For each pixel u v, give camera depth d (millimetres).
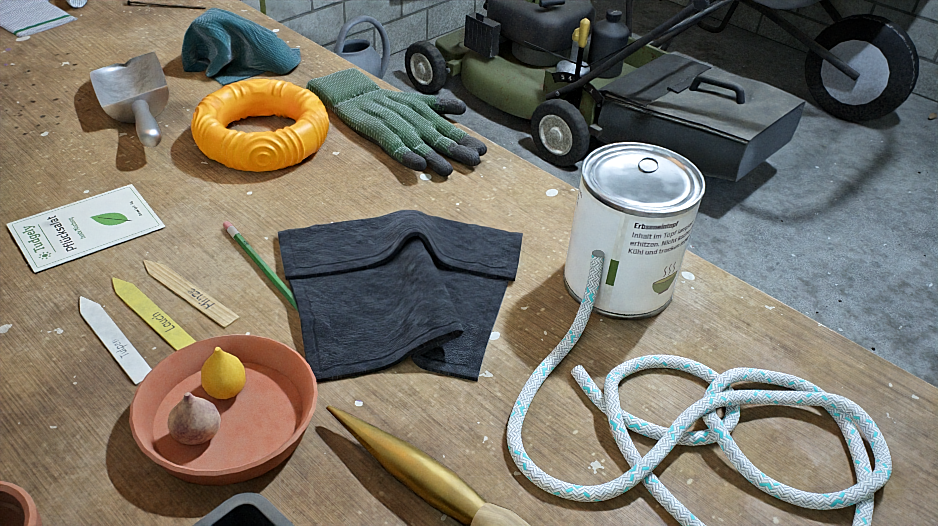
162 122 908
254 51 980
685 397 648
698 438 606
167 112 924
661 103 2230
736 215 2298
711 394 629
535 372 646
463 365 655
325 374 640
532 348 679
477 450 599
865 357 692
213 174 839
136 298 695
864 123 2723
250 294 709
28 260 722
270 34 984
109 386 625
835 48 2625
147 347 657
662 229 647
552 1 2393
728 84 2200
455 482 547
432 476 549
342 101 937
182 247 751
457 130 895
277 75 1002
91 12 1101
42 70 978
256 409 610
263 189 825
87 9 1107
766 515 571
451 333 648
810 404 636
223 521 495
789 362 683
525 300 722
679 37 3148
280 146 824
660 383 657
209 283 717
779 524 566
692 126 2148
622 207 637
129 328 672
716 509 572
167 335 665
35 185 809
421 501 564
